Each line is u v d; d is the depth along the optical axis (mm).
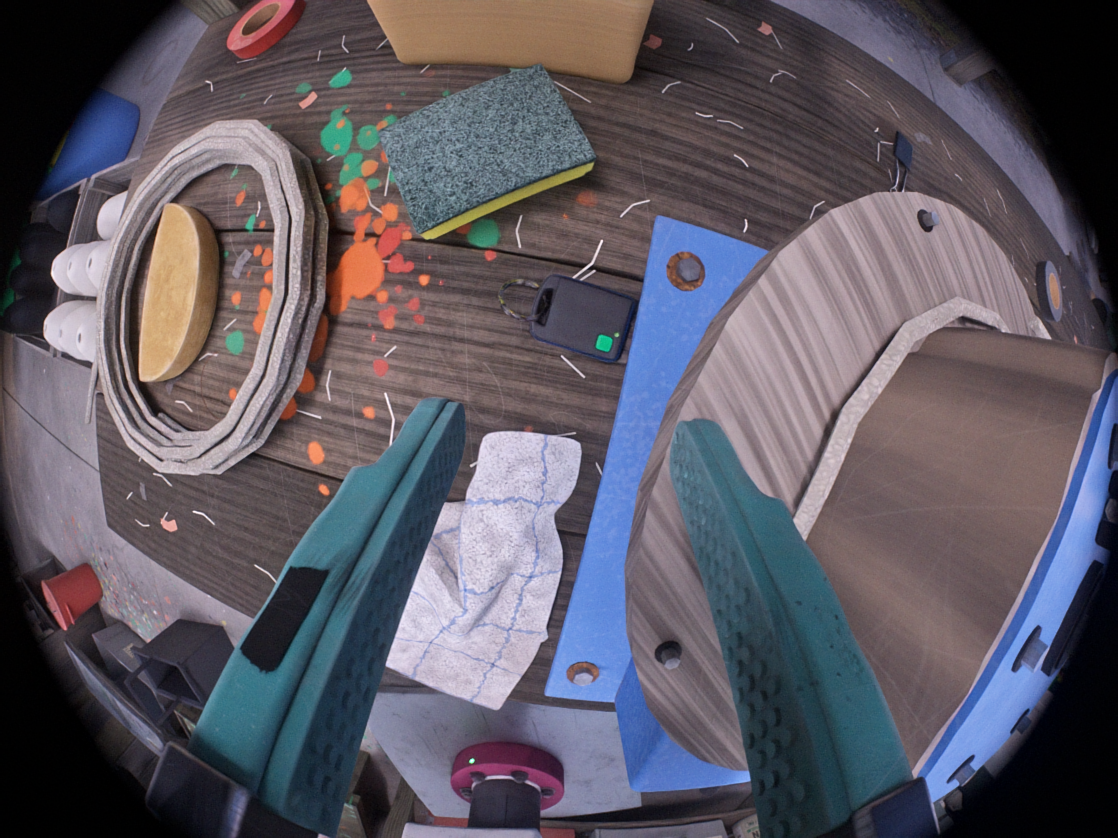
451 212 186
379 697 469
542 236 229
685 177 224
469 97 176
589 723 477
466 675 266
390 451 81
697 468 90
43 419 1008
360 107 211
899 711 63
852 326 120
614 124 218
